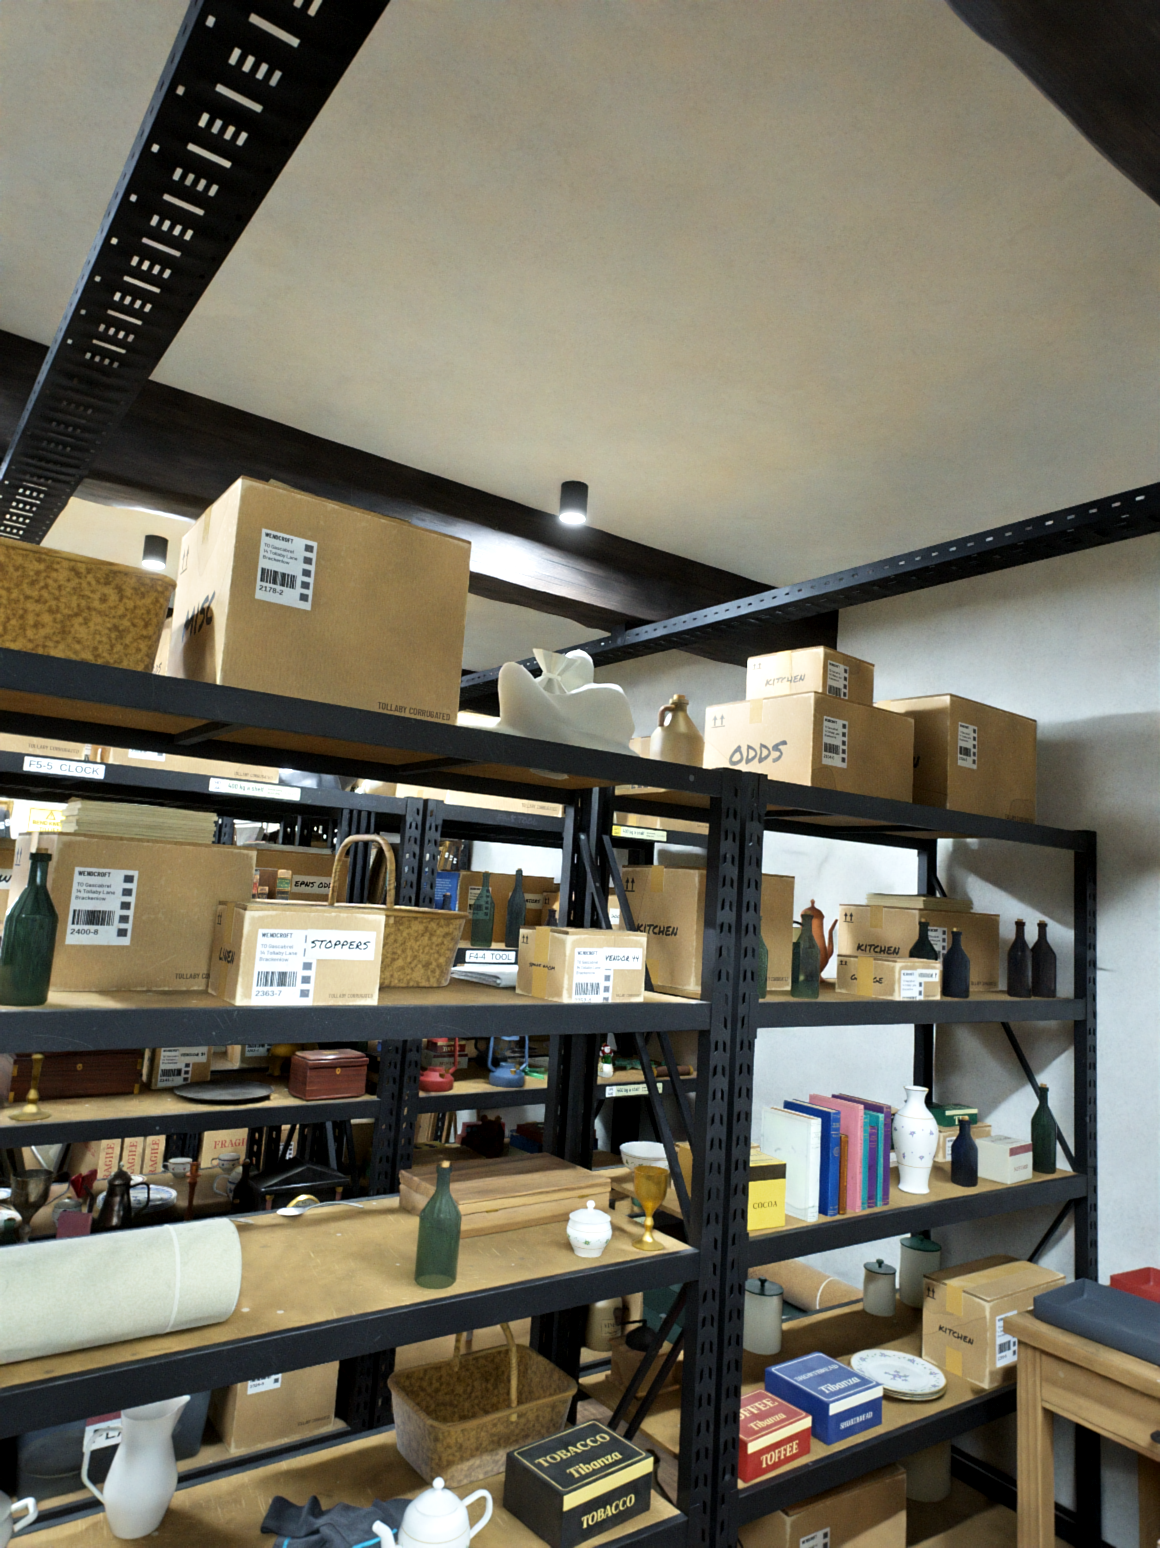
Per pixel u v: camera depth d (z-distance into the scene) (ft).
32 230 6.685
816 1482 7.383
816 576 12.451
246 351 8.011
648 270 6.641
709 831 7.344
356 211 6.259
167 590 5.976
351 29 3.552
